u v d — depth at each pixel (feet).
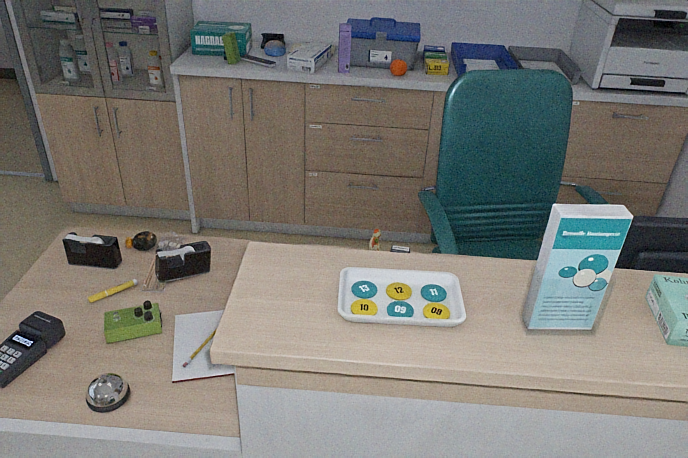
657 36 8.324
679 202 8.510
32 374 4.022
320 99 8.414
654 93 8.106
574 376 2.695
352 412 3.316
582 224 2.590
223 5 9.181
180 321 4.503
